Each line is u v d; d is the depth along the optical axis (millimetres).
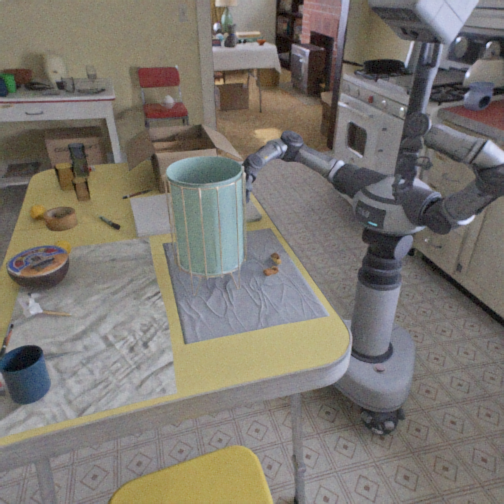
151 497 1128
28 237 1592
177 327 1176
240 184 1186
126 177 2057
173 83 3747
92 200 1848
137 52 3700
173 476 1168
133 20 3591
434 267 2740
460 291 2561
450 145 1104
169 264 1434
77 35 3548
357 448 1740
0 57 3502
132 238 1580
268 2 8259
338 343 1120
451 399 1938
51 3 3422
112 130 3338
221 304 1254
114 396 991
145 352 1100
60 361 1084
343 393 1770
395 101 2643
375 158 2917
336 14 5998
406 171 1153
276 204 3559
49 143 3401
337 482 1633
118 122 3918
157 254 1487
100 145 3514
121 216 1726
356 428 1811
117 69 3721
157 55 3747
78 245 1543
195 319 1202
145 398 984
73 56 3605
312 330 1160
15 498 1624
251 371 1043
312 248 2976
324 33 6355
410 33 1219
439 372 2060
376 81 2932
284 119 5626
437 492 1616
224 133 5173
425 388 1983
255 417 1852
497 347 2199
